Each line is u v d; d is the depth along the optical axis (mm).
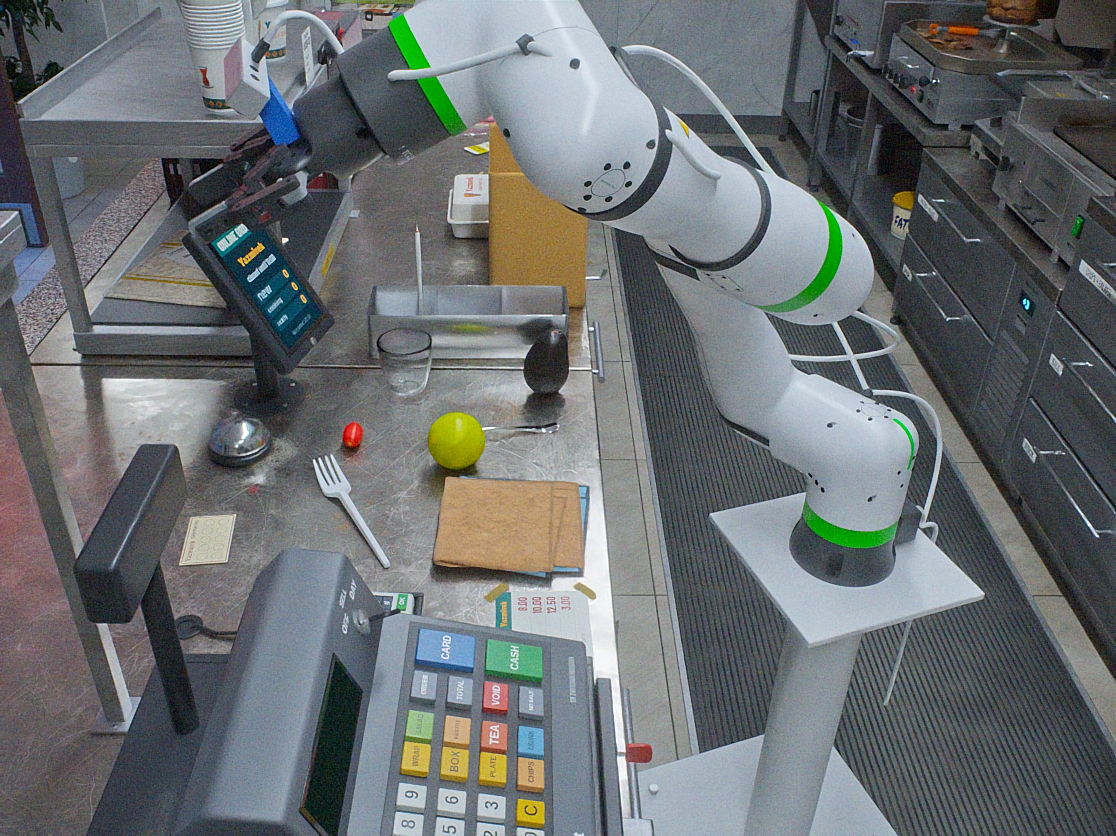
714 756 2077
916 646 2363
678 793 2001
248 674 756
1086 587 2321
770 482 2882
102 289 1801
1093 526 2295
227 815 658
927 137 3308
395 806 755
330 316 1505
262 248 1421
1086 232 2335
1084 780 2057
